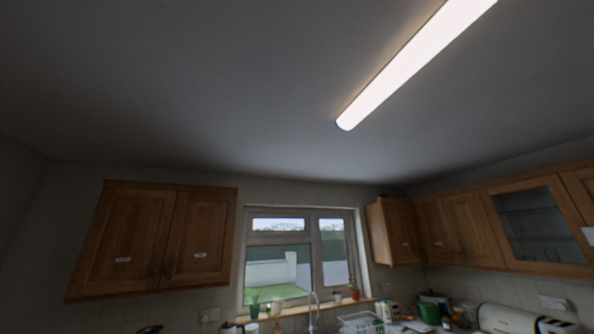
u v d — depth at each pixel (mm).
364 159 1784
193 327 1517
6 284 1264
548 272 1412
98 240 1262
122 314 1400
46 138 1276
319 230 2374
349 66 817
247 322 1634
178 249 1405
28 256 1337
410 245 2226
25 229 1375
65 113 1047
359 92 964
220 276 1439
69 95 925
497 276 1884
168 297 1522
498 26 684
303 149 1546
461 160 1888
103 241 1272
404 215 2354
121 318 1391
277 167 1905
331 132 1314
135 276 1272
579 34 724
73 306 1334
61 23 631
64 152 1468
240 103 1011
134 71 808
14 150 1280
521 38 729
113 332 1355
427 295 2143
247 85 897
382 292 2193
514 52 784
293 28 664
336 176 2240
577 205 1326
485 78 907
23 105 981
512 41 739
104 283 1204
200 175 1931
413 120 1212
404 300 2297
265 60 777
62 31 654
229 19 631
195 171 1926
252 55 754
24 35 664
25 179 1367
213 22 639
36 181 1445
